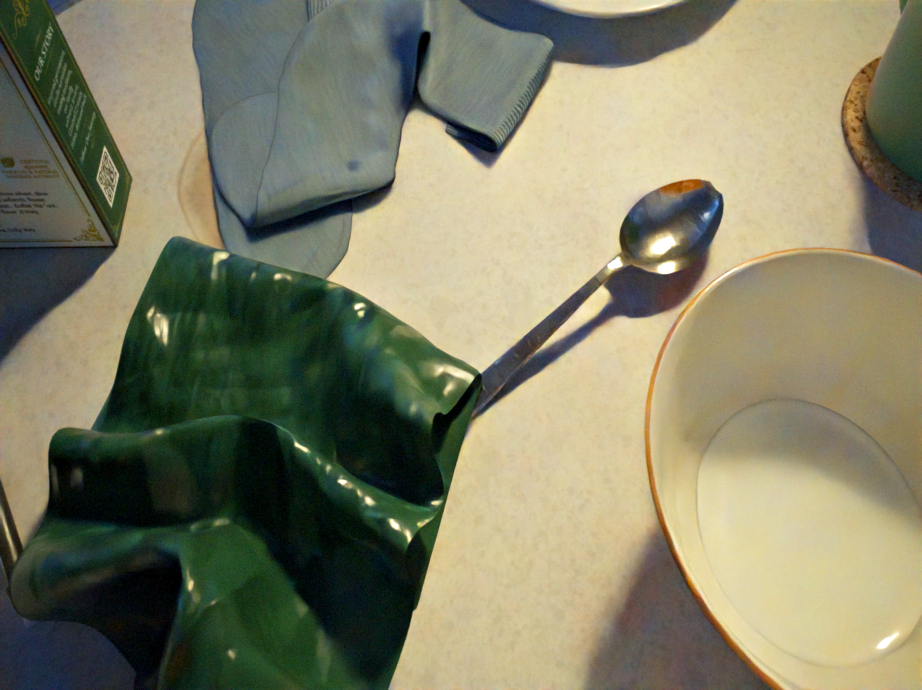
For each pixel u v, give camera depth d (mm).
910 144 394
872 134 415
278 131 425
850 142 420
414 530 300
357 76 448
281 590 315
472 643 317
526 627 320
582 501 342
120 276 395
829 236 399
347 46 455
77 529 326
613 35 462
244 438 329
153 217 410
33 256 400
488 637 318
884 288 313
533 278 391
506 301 386
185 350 360
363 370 333
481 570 330
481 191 415
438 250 399
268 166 410
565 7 444
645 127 432
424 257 397
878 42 455
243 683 261
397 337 348
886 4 468
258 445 329
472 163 423
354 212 410
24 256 401
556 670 313
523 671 313
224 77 448
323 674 300
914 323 313
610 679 311
